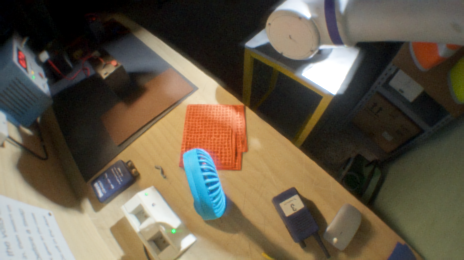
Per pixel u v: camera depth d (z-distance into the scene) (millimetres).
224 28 2047
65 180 439
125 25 761
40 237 221
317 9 425
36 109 386
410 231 578
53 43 587
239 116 548
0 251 127
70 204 384
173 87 589
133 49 679
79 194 447
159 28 2072
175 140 520
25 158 318
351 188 1288
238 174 482
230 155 496
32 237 204
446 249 355
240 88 1675
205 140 511
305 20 440
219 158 494
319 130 1505
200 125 530
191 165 259
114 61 514
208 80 609
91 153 496
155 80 602
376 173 1191
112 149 503
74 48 707
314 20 436
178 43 1941
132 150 506
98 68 514
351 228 397
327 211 440
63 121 543
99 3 2489
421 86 784
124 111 552
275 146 514
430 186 640
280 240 414
